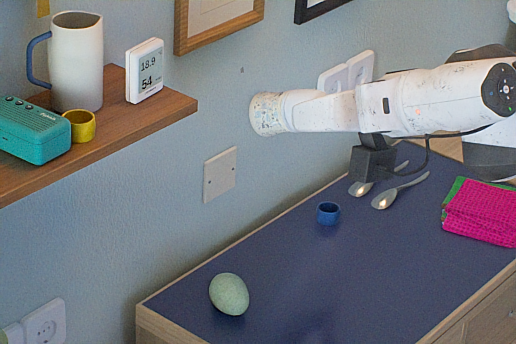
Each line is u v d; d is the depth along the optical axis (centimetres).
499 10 266.2
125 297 194.8
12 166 145.0
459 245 212.0
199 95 190.6
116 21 168.9
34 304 177.4
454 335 198.4
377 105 157.3
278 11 199.3
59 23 155.6
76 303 185.2
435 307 196.0
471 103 151.6
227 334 187.2
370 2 221.4
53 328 181.9
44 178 143.9
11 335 174.0
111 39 169.5
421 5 237.2
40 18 157.2
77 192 175.8
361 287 199.7
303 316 192.2
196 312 191.6
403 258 207.7
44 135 143.5
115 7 167.7
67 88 154.3
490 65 151.8
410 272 204.2
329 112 160.2
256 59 199.3
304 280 200.6
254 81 201.2
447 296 198.8
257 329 188.7
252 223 217.2
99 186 179.3
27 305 176.2
